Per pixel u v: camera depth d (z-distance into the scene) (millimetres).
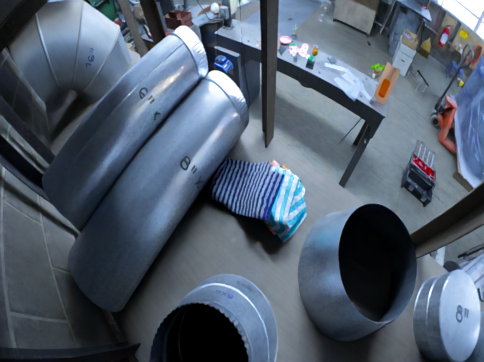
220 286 326
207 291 307
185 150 448
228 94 513
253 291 402
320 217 534
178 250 522
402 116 2363
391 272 432
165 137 442
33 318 215
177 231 547
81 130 324
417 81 2731
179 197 448
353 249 484
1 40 206
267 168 556
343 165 2084
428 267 421
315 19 3718
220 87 509
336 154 2155
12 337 139
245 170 606
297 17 3765
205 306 453
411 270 313
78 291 426
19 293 209
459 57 2526
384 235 452
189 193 472
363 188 1939
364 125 1828
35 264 310
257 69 2353
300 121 2408
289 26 3570
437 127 2240
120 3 668
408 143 2149
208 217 561
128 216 373
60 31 525
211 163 508
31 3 247
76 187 311
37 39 445
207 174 512
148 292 471
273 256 499
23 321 183
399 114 2382
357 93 1366
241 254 508
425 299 352
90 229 348
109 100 356
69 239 555
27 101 772
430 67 2963
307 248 465
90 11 646
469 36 2106
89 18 639
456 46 2411
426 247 400
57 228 514
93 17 662
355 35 3397
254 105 2588
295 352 389
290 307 439
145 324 431
